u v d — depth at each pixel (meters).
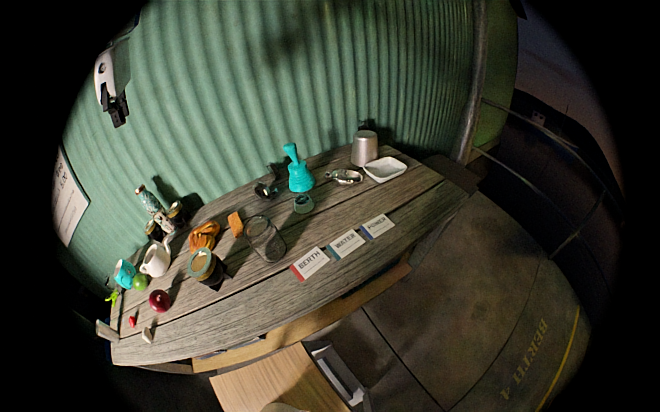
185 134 0.414
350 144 0.833
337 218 0.488
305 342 0.408
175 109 0.331
